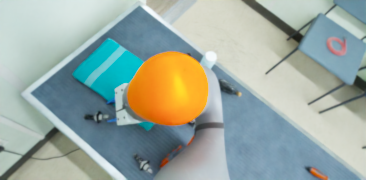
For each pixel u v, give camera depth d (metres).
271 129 0.922
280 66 2.069
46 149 1.471
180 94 0.346
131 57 0.895
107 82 0.838
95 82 0.831
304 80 2.062
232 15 2.185
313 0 1.851
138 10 1.012
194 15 2.099
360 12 1.611
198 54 0.987
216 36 2.058
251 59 2.037
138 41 0.955
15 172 1.394
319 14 1.760
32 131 1.220
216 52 1.994
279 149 0.896
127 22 0.979
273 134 0.915
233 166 0.838
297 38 2.187
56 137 1.508
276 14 2.148
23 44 0.804
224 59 1.983
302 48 1.603
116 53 0.890
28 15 0.742
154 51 0.952
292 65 2.099
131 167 0.772
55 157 1.459
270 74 2.016
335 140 1.895
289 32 2.196
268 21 2.244
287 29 2.186
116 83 0.845
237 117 0.913
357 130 1.972
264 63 2.048
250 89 0.977
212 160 0.361
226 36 2.079
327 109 1.880
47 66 0.991
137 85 0.391
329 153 0.936
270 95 1.937
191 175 0.335
